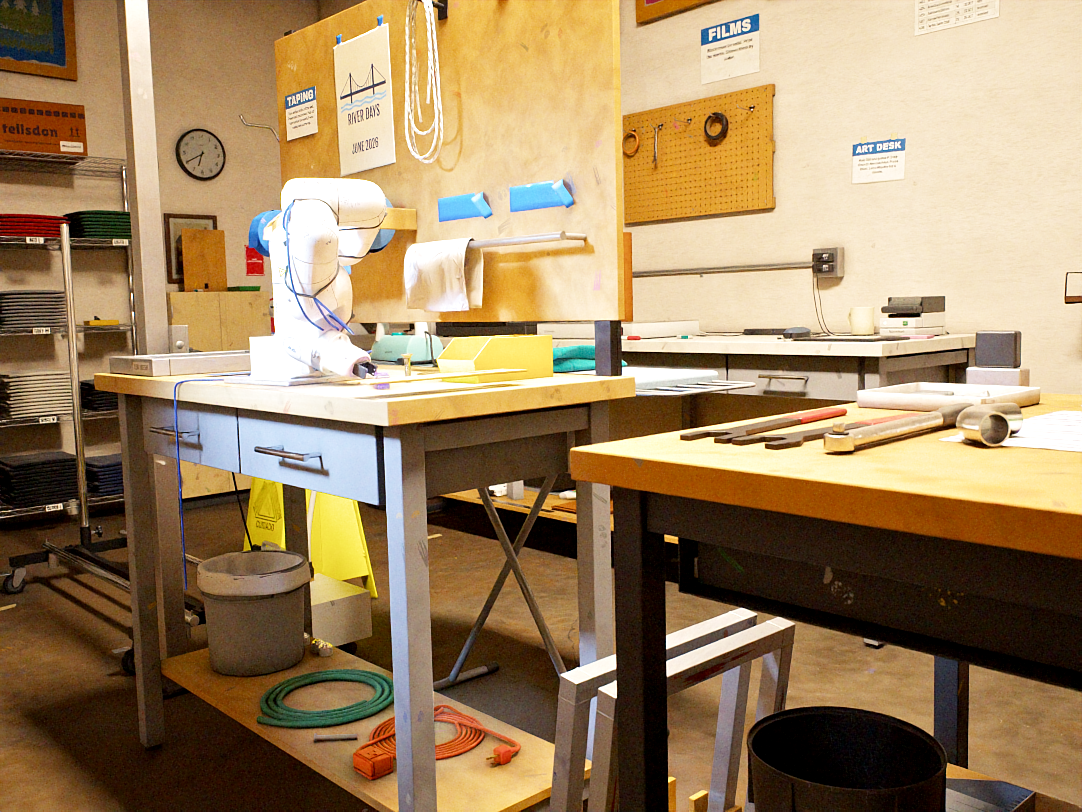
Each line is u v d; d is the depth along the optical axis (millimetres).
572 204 1808
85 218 4878
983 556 878
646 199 4259
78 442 3891
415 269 2042
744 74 3872
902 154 3431
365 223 1702
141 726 2377
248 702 2139
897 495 879
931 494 857
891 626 1006
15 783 2230
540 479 4722
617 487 1185
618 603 1200
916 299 3266
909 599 989
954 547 897
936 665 1782
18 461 4764
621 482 1125
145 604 2342
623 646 1200
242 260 5831
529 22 1858
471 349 1817
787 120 3752
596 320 1796
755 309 3926
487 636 3136
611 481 1136
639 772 1197
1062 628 884
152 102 2605
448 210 2083
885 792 1138
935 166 3350
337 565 3476
